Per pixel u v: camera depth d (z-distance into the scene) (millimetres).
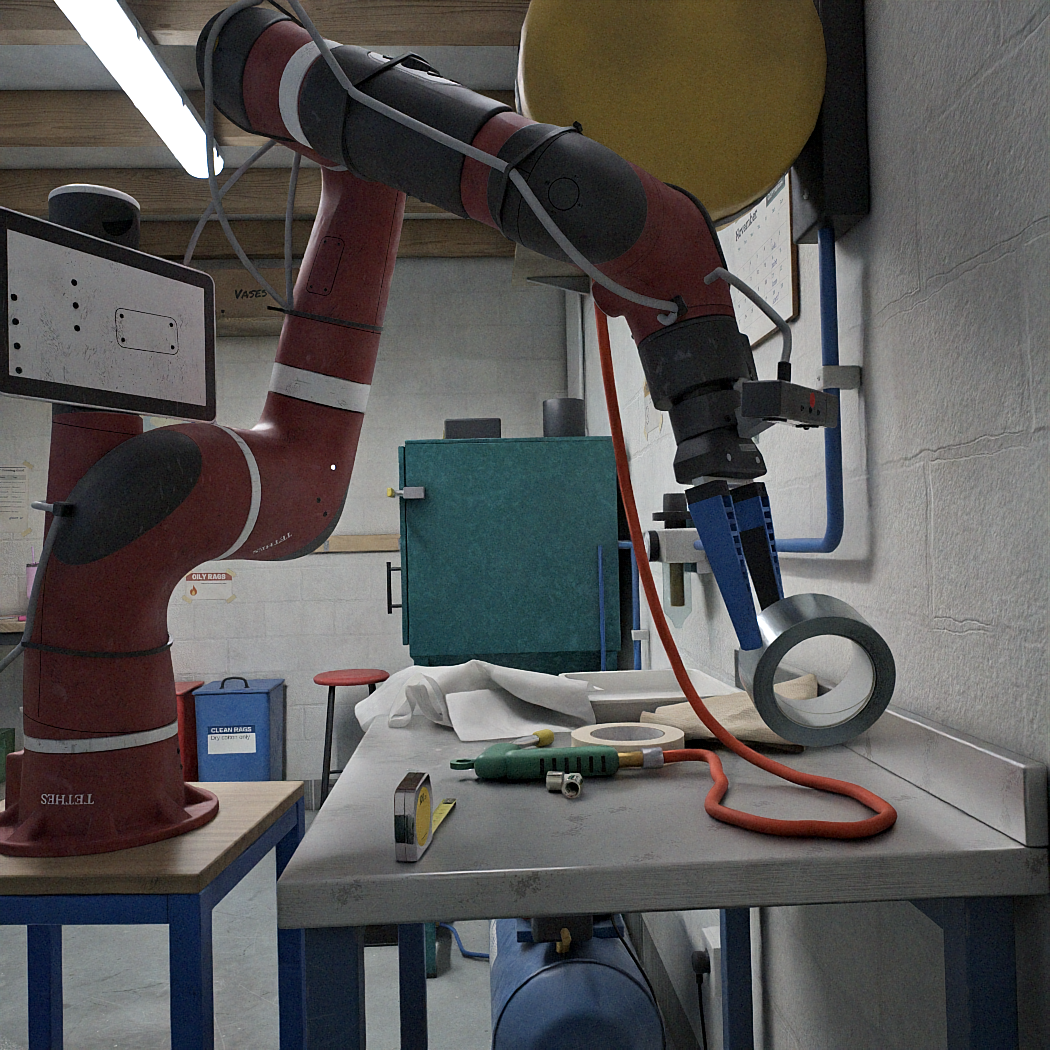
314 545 1021
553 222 650
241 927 2821
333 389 992
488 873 664
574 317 3817
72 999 2392
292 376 989
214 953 2644
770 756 990
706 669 1725
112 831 828
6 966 2594
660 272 724
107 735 852
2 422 4041
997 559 749
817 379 1011
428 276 4148
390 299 4137
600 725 1056
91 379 880
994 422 749
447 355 4145
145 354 937
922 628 879
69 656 836
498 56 2739
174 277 973
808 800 822
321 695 4083
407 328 4138
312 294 983
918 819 759
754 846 703
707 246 746
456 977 2460
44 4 2276
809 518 1171
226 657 4066
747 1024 1397
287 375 991
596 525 2502
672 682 1414
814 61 948
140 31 2242
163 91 2445
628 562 2593
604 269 694
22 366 818
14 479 4037
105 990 2436
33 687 850
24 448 4043
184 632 4060
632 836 734
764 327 1302
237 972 2521
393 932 2665
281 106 790
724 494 714
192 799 932
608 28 931
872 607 990
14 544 4032
